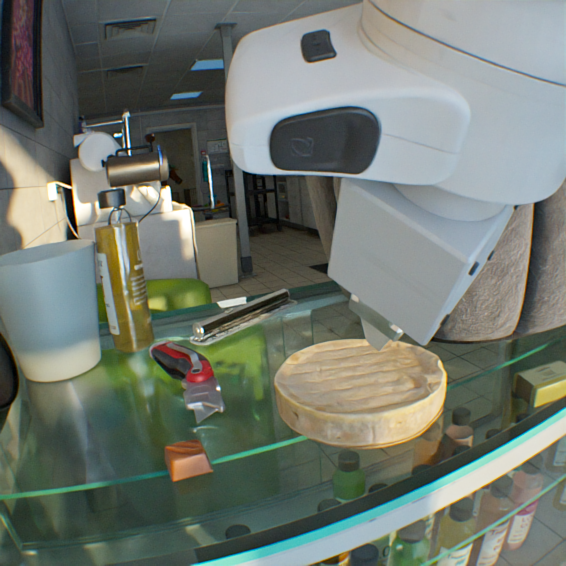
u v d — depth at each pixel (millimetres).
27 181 1493
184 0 3148
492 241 183
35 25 1557
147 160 2065
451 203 154
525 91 97
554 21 81
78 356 421
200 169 9265
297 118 118
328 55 124
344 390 314
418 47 105
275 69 128
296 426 303
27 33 1428
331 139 124
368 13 118
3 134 1145
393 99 110
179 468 264
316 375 340
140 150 8736
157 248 2685
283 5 3556
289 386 327
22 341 393
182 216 2701
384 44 115
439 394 296
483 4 86
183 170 13275
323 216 465
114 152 2180
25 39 1398
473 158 118
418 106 110
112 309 458
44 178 1896
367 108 114
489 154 115
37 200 1675
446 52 100
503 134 109
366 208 171
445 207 156
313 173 134
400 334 214
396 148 123
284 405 311
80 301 415
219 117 9169
